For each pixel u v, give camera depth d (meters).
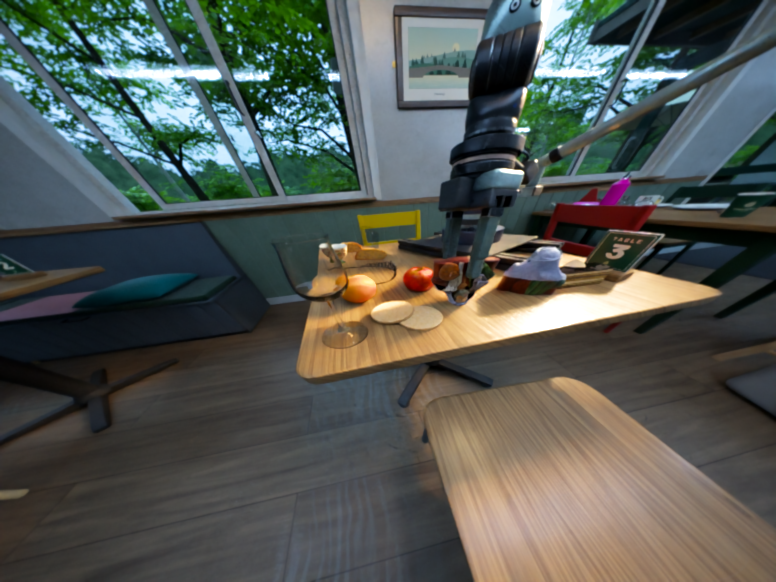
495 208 0.194
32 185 0.910
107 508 0.567
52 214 0.997
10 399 0.950
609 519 0.255
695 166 1.469
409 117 0.979
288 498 0.560
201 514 0.542
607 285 0.346
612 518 0.256
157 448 0.704
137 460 0.674
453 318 0.287
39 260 1.089
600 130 0.313
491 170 0.178
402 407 0.770
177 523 0.530
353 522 0.509
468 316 0.289
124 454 0.694
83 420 0.823
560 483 0.289
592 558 0.230
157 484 0.610
